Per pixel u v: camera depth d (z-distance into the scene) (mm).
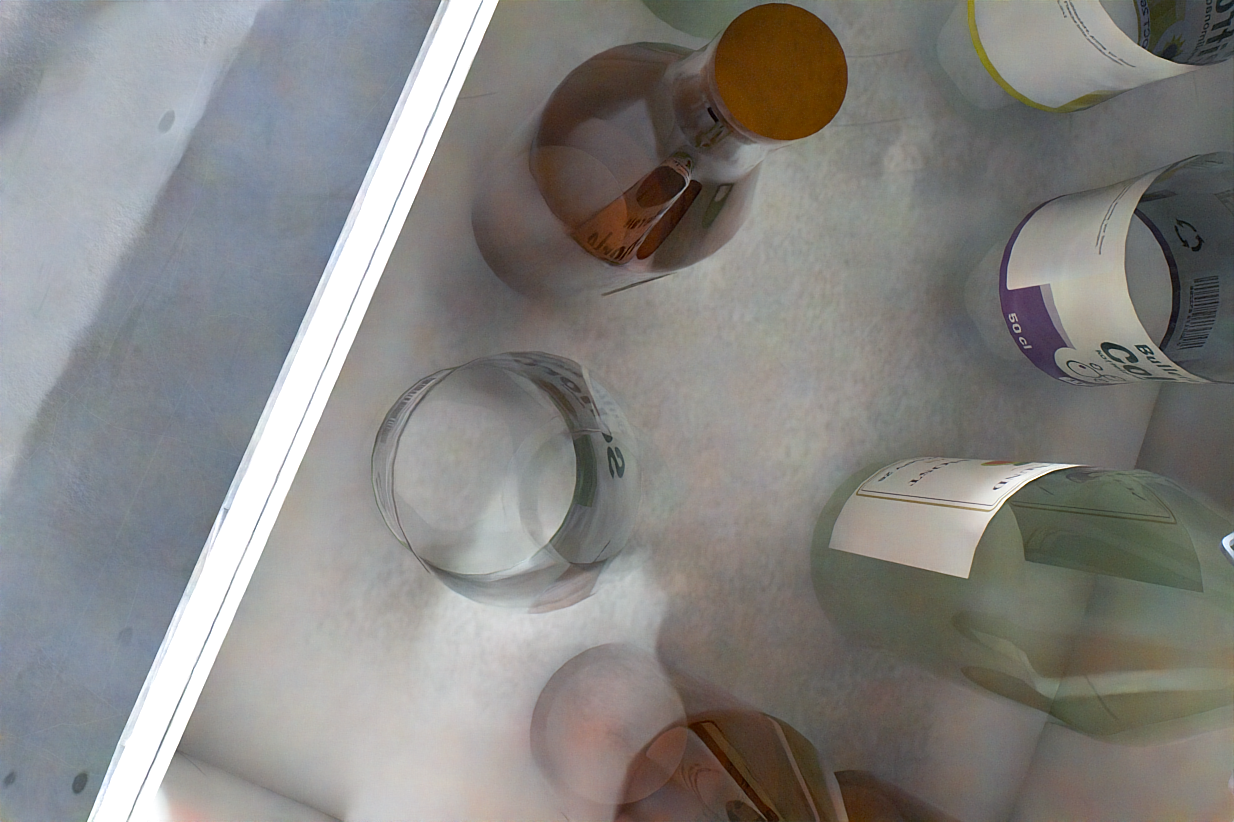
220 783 469
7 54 535
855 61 536
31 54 535
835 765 498
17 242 525
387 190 311
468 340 515
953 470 444
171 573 510
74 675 504
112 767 441
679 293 520
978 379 520
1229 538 311
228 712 493
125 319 523
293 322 525
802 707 501
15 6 537
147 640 507
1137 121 538
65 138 531
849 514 482
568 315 518
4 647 504
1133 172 535
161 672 295
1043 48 456
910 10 540
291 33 540
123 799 290
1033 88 477
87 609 507
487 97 528
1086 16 425
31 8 538
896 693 503
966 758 500
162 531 512
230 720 492
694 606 505
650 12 535
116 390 519
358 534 503
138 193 529
